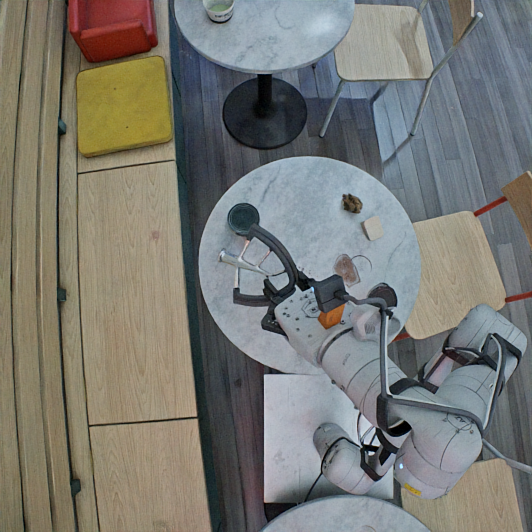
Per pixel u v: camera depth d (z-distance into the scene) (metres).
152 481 1.264
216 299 1.079
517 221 1.902
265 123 1.957
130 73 1.500
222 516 1.650
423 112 2.011
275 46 1.229
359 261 1.099
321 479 1.110
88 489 1.256
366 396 0.458
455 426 0.381
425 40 1.583
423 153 1.967
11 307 1.106
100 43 1.451
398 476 0.416
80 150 1.444
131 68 1.504
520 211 1.203
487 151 1.972
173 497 1.255
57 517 1.050
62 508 1.083
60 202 1.445
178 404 1.313
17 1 1.131
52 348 1.191
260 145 1.948
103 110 1.463
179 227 1.430
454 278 1.393
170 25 1.738
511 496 1.249
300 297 0.587
